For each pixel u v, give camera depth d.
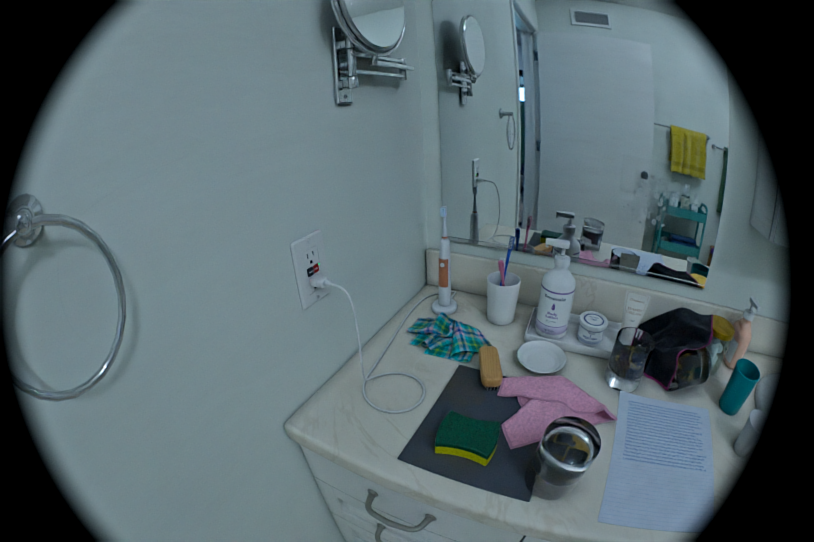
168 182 0.316
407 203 0.797
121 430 0.289
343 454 0.492
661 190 0.565
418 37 0.686
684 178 0.523
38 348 0.196
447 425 0.496
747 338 0.456
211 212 0.377
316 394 0.611
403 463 0.472
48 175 0.185
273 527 0.551
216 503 0.424
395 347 0.726
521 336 0.725
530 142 0.680
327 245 0.583
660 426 0.442
